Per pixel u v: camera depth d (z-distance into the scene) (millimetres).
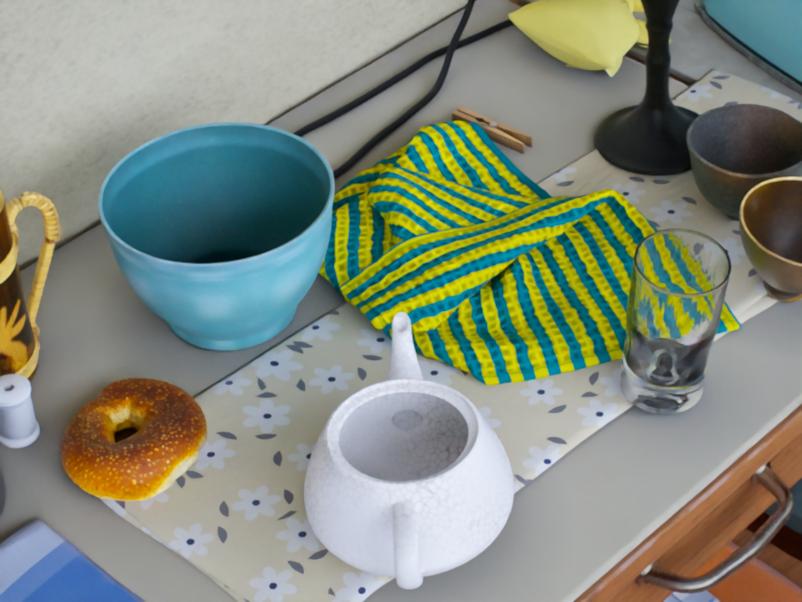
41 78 1387
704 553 1375
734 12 1626
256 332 1353
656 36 1464
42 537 1232
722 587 1982
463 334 1359
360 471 1254
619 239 1431
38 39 1369
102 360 1364
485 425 1187
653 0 1436
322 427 1303
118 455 1245
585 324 1353
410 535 1125
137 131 1483
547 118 1568
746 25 1615
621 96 1588
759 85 1590
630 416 1304
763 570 1994
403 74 1614
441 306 1353
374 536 1156
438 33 1669
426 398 1234
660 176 1501
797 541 2282
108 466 1243
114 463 1243
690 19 1672
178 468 1256
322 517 1177
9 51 1354
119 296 1417
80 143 1445
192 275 1278
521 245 1393
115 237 1297
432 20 1689
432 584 1197
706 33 1655
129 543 1231
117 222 1362
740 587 1979
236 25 1511
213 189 1417
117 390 1306
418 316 1345
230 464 1279
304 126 1571
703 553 1374
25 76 1375
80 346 1376
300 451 1286
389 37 1656
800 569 2058
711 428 1292
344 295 1398
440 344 1341
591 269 1404
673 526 1240
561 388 1323
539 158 1527
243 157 1404
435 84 1598
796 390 1317
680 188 1489
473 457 1161
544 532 1227
